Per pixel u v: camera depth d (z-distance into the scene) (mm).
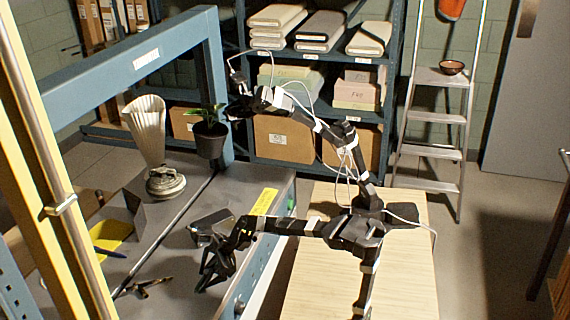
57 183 602
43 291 1188
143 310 1125
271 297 1592
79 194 2064
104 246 1331
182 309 1125
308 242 1587
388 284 1406
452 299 2120
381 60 2383
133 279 1218
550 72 2594
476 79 2885
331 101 2796
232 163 1729
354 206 1626
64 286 670
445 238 2492
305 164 2950
